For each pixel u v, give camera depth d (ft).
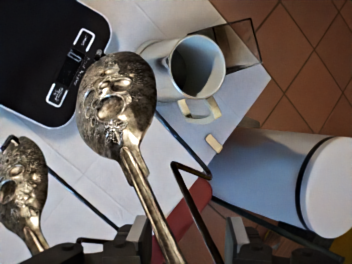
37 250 0.650
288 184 3.558
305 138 3.783
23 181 0.742
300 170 3.473
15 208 0.705
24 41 1.663
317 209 3.401
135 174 0.620
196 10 2.132
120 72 0.731
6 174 0.763
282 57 5.664
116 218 1.985
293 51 5.765
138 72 0.733
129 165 0.629
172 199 2.130
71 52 1.780
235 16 5.231
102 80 0.729
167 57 1.669
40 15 1.687
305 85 5.913
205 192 3.365
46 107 1.732
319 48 6.030
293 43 5.759
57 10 1.723
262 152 4.034
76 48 1.779
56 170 1.828
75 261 0.434
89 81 0.754
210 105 1.756
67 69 1.777
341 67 6.312
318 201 3.395
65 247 0.442
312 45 5.959
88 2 1.848
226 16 5.162
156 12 2.021
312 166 3.375
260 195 3.941
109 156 0.666
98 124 0.689
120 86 0.713
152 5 2.008
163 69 1.693
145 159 2.043
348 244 4.735
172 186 2.126
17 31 1.644
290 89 5.764
